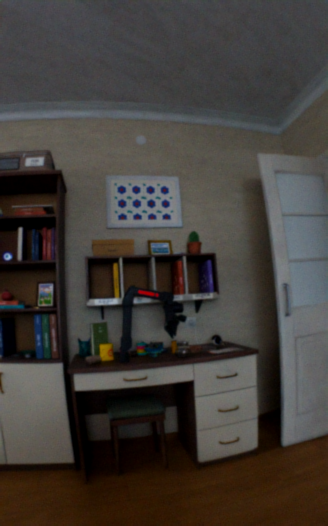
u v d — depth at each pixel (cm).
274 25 148.0
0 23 133.0
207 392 160.1
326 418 169.5
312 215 193.7
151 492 130.6
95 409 188.3
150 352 169.2
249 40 161.2
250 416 162.7
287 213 190.8
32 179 182.7
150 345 171.5
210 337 219.0
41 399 155.5
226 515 107.9
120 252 193.8
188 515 110.2
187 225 230.2
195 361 159.7
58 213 178.4
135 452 179.8
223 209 239.3
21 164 179.1
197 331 217.7
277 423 204.4
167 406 198.9
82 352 188.7
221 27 151.3
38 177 181.0
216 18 144.5
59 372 160.9
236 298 228.6
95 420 191.0
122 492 130.9
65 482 138.5
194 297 196.9
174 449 182.1
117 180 223.6
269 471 139.2
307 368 174.5
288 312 178.9
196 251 209.6
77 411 146.0
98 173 222.4
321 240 191.7
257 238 241.6
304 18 141.9
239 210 242.4
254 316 229.4
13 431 147.7
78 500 122.5
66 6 129.5
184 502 120.3
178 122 244.7
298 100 221.5
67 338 195.1
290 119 245.7
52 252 184.5
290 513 104.1
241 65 185.4
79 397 165.9
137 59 177.5
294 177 197.6
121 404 168.2
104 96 214.8
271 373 224.4
